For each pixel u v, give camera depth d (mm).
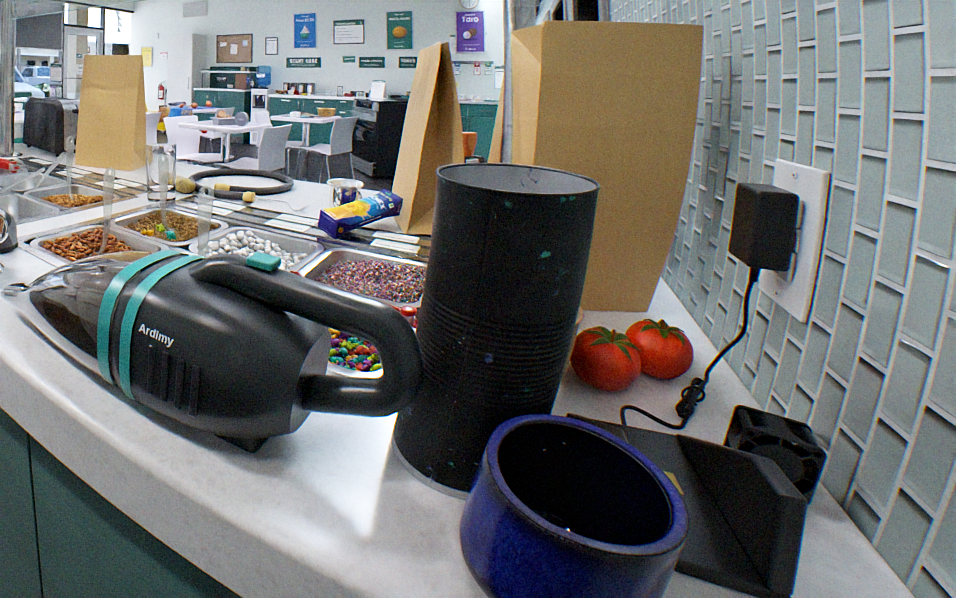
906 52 108
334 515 196
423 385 225
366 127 5210
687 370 216
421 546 163
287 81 7975
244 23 8610
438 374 216
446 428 202
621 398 226
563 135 361
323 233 719
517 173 260
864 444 99
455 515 177
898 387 91
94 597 328
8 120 1446
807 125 177
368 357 388
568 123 357
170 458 257
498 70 5498
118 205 916
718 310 255
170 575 263
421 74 769
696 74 286
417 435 219
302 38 7767
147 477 252
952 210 83
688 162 294
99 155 1305
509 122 531
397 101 4942
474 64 5740
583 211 178
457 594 132
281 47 8064
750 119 245
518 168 260
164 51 9995
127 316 302
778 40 209
